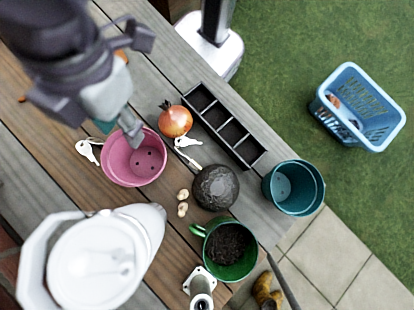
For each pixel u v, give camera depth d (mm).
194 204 442
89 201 416
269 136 494
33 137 424
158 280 406
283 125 1435
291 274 1255
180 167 452
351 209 1385
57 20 116
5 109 427
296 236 1302
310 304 1237
